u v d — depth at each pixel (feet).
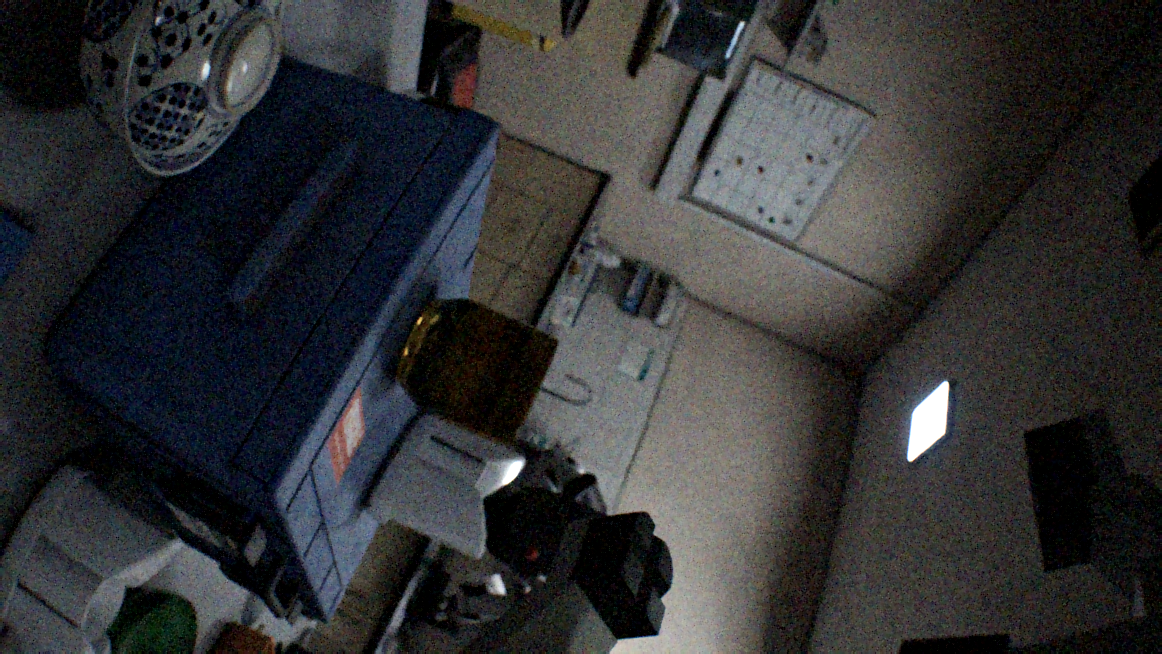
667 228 14.344
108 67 0.934
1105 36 8.666
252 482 1.202
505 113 13.748
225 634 3.043
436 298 1.794
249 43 1.086
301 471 1.299
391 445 2.010
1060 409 7.865
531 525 8.116
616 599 0.443
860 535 11.955
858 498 12.737
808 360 15.109
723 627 11.759
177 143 1.071
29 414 1.294
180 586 2.403
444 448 2.115
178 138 1.063
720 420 13.939
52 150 1.106
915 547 9.961
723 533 12.702
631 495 12.788
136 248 1.385
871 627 10.056
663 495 12.897
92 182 1.250
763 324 15.199
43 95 1.029
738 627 11.799
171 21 0.939
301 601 2.041
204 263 1.392
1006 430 8.922
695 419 13.850
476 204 1.805
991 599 7.579
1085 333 7.905
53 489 1.394
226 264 1.399
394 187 1.547
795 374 14.852
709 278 14.854
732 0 9.634
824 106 11.345
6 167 1.010
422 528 1.937
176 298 1.346
